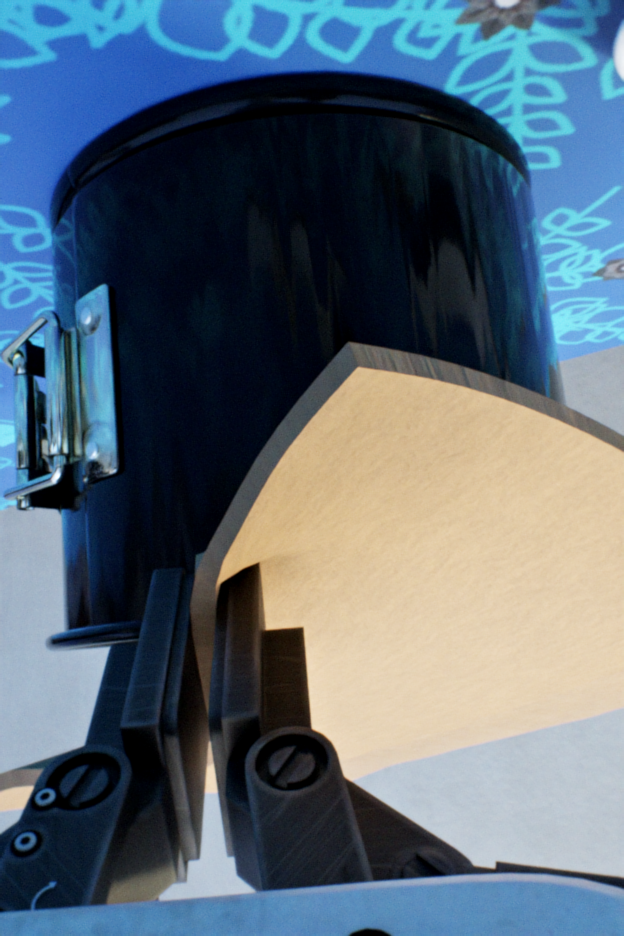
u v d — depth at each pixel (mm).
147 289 204
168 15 183
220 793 116
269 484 113
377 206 201
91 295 215
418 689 192
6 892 89
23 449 236
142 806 106
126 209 212
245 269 196
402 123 209
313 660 173
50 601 920
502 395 111
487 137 229
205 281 198
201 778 132
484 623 164
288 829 95
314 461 113
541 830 591
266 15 186
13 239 273
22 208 255
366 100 208
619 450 122
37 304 324
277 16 187
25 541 957
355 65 206
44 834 96
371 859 97
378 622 163
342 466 117
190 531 188
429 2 187
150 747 109
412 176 206
